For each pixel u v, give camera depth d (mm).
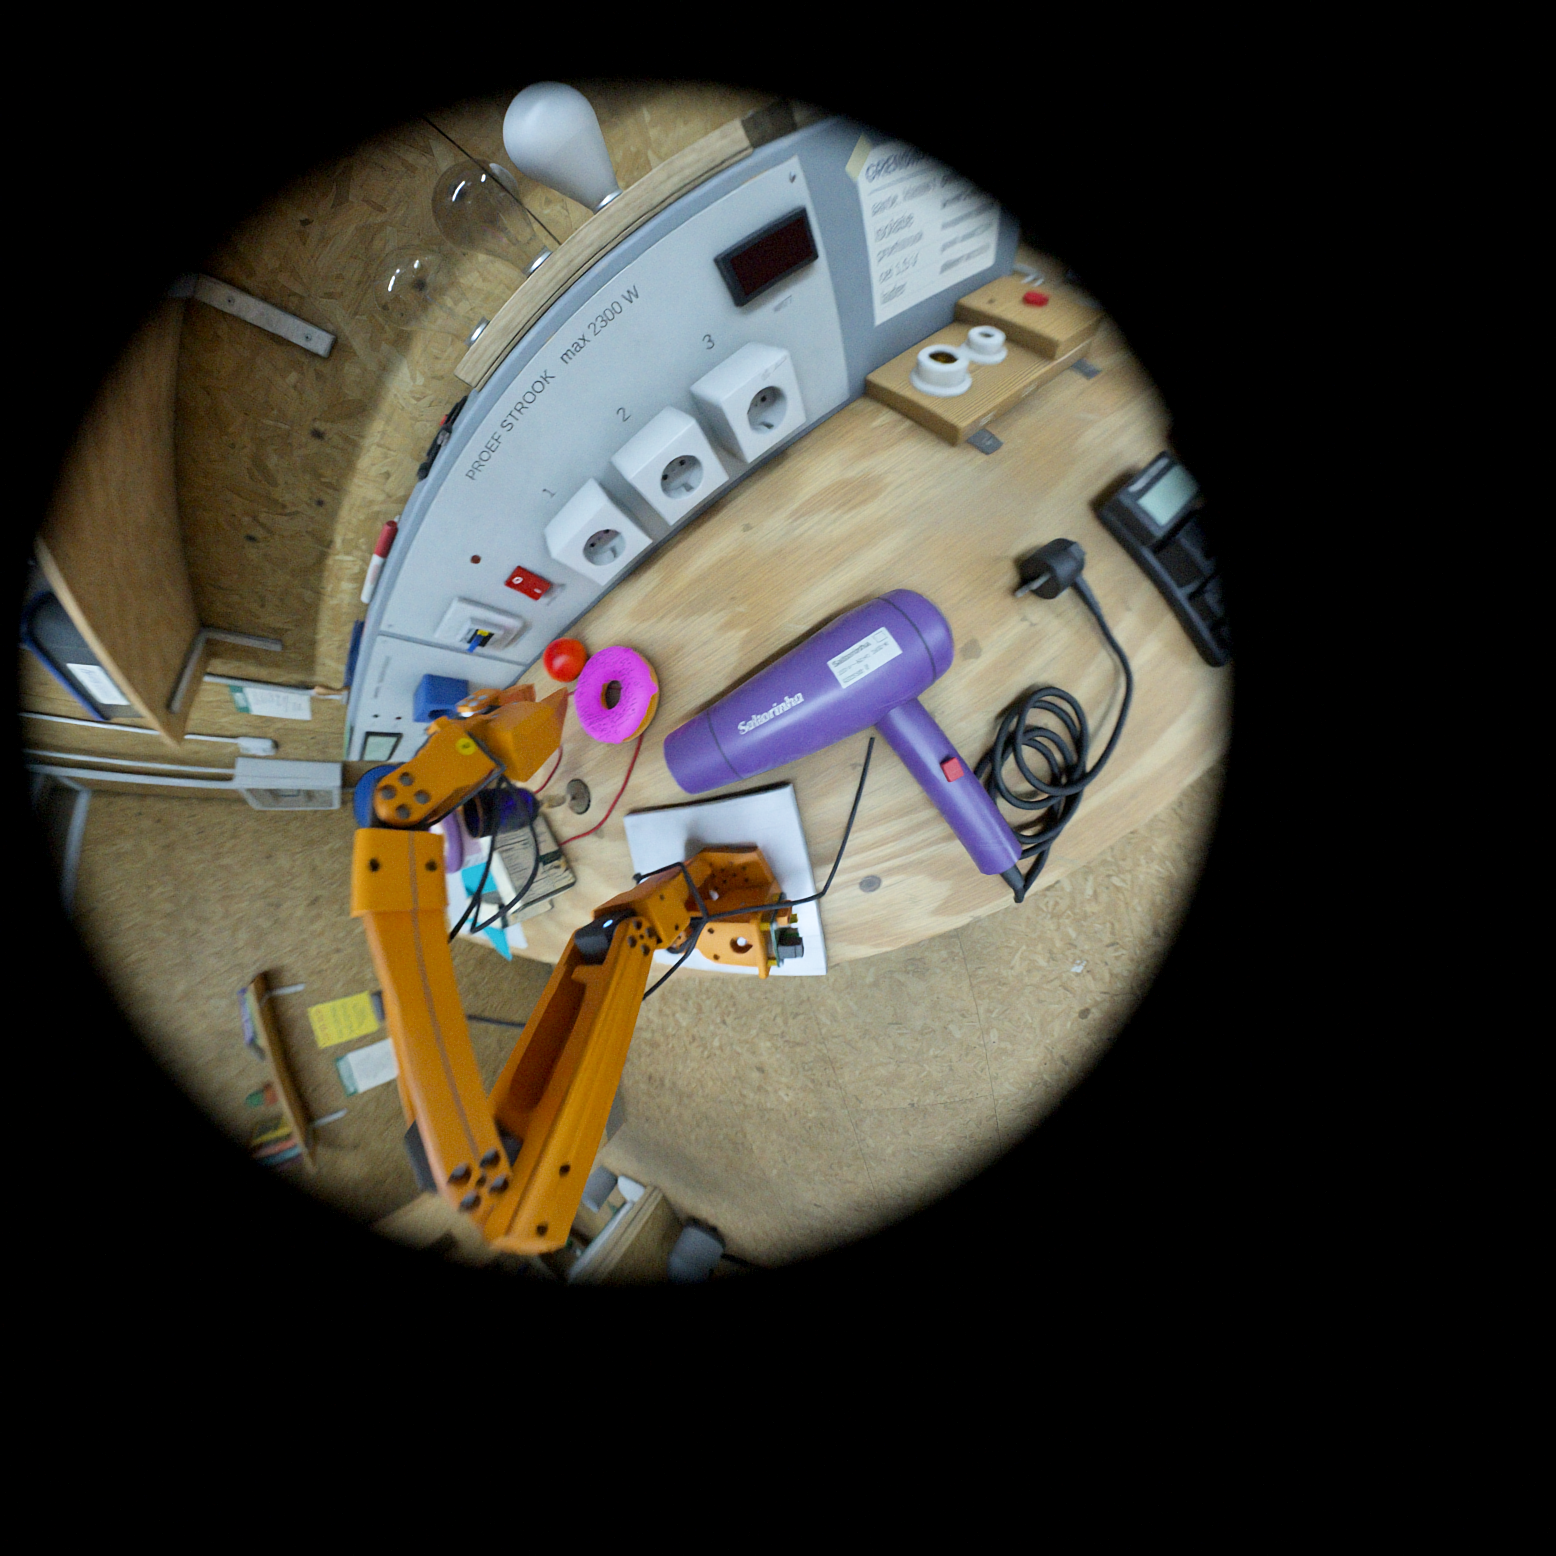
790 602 228
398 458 261
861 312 107
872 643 131
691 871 183
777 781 215
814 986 669
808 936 160
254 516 201
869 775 172
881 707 134
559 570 301
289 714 525
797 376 165
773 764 174
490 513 215
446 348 180
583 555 242
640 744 300
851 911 155
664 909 139
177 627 175
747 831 210
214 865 515
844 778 183
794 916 141
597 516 211
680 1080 799
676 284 97
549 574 300
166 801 432
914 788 149
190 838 471
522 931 384
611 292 97
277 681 431
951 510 142
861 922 148
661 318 117
